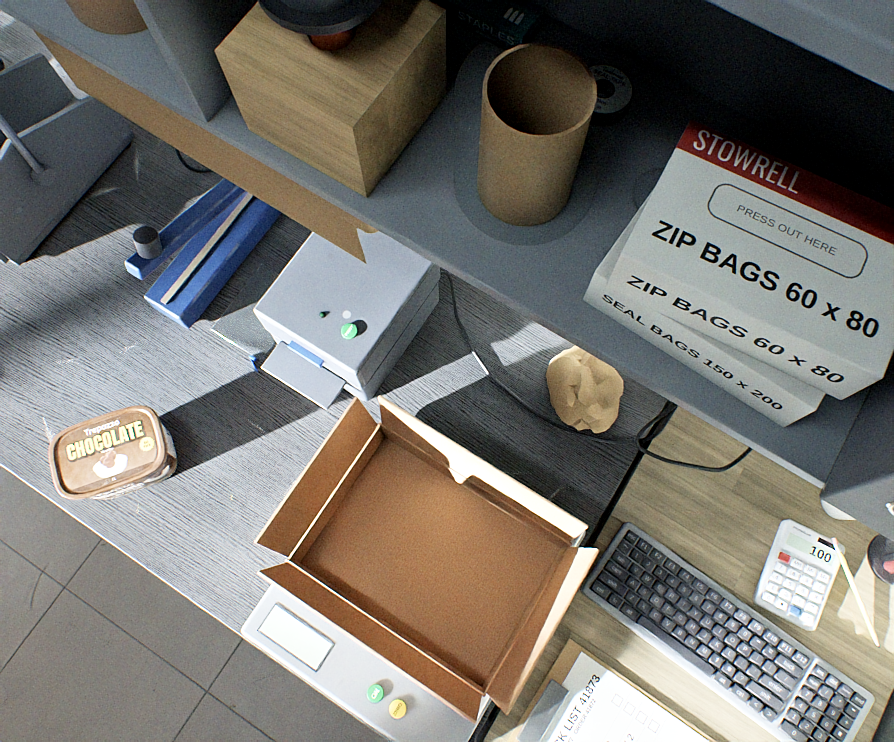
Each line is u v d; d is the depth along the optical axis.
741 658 1.111
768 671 1.105
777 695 1.101
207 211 1.183
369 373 1.148
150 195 1.366
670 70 0.679
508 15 0.674
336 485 1.030
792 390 0.539
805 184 0.527
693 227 0.516
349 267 1.132
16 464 1.216
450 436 1.233
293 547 1.002
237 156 0.826
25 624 1.993
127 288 1.310
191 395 1.252
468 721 1.036
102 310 1.298
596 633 1.141
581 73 0.545
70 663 1.964
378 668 1.056
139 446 1.133
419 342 1.282
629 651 1.134
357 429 1.002
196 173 1.380
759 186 0.526
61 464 1.125
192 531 1.185
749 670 1.106
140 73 0.685
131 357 1.272
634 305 0.571
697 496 1.205
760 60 0.616
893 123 0.595
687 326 0.553
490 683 0.961
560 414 1.200
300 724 1.922
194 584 1.160
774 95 0.638
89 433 1.139
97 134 1.303
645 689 1.118
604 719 1.101
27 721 1.922
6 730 1.915
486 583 1.069
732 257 0.510
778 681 1.107
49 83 1.330
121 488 1.149
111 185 1.372
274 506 1.197
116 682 1.950
